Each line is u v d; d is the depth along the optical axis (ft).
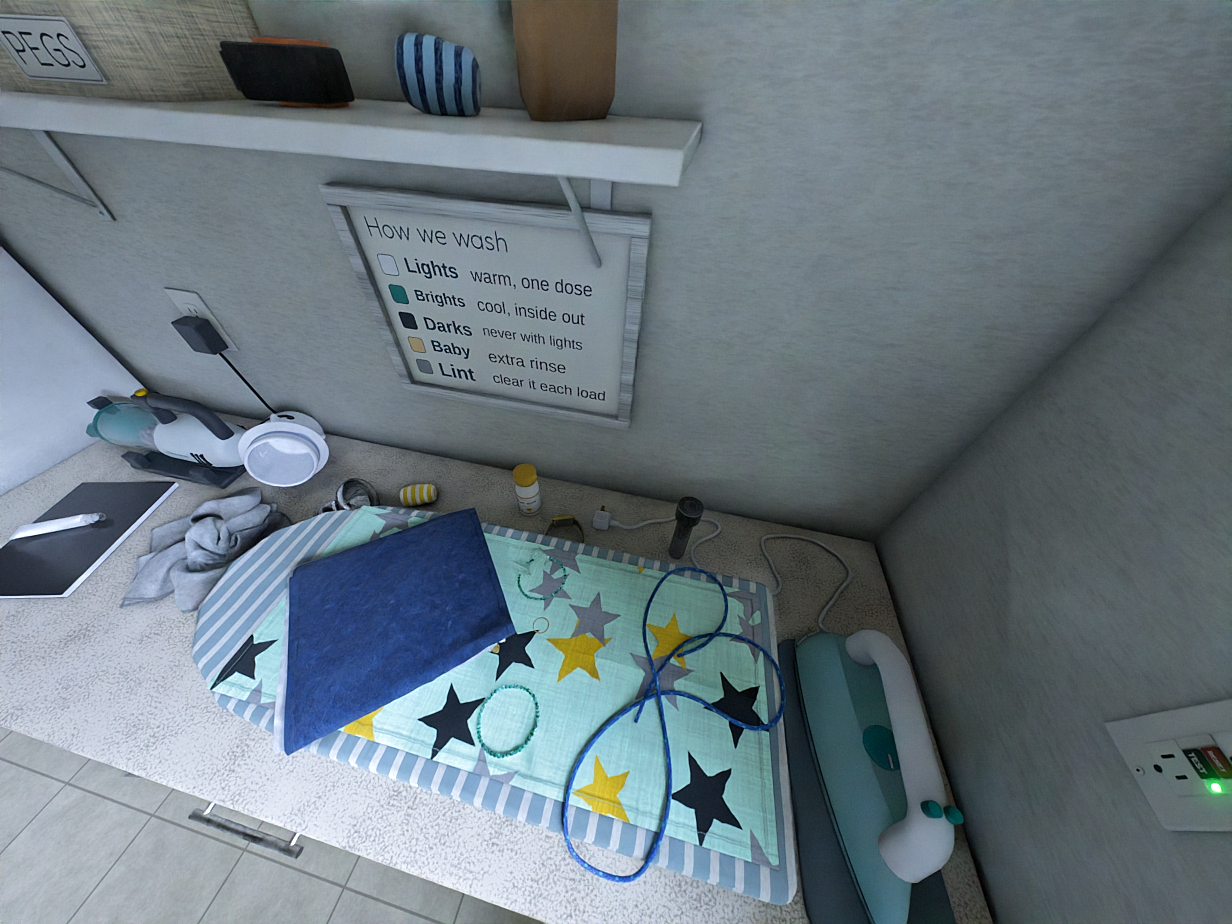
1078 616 1.214
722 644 1.495
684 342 1.724
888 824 1.231
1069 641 1.225
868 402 1.727
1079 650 1.194
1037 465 1.436
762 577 2.109
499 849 1.338
